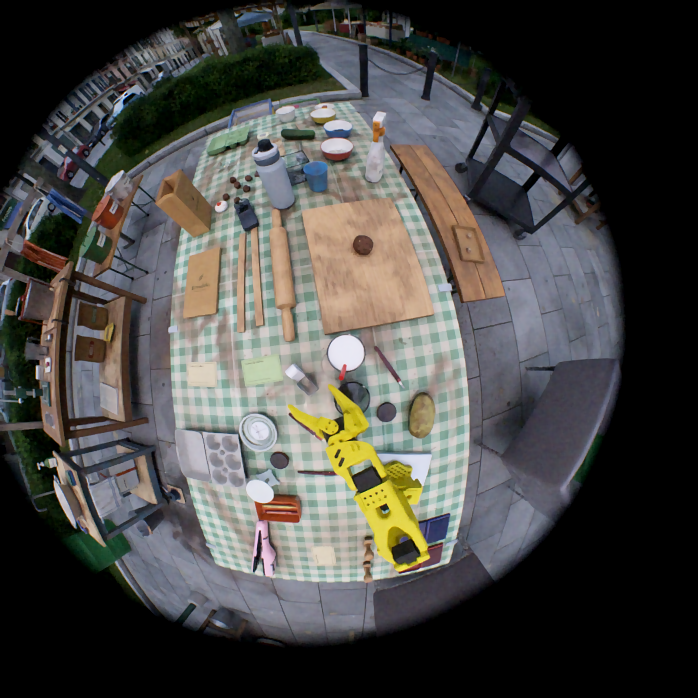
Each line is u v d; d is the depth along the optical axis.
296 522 0.360
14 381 1.061
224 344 0.513
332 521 0.372
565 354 0.770
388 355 0.435
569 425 0.319
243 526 0.402
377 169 0.470
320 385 0.451
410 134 1.400
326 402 0.441
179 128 2.132
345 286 0.466
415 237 0.473
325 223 0.509
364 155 0.559
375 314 0.442
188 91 1.568
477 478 0.805
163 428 1.274
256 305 0.507
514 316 0.956
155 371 1.375
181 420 0.497
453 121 1.365
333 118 0.597
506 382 0.898
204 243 0.595
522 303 0.952
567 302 0.821
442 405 0.387
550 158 0.431
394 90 1.656
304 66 1.508
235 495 0.428
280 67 1.490
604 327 0.604
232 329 0.516
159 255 1.607
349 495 0.383
